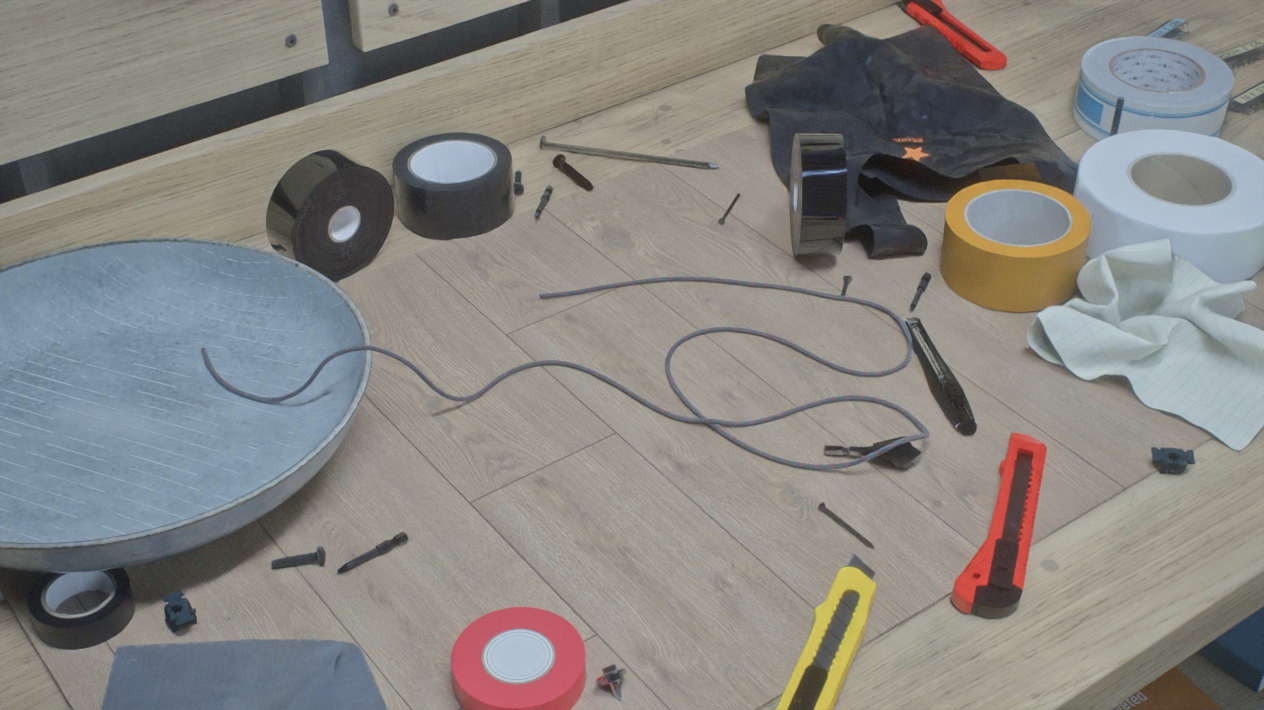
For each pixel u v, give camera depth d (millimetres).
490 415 1170
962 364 1217
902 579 1044
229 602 1028
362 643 1001
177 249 1237
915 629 1015
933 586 1039
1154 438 1152
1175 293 1268
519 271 1310
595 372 1203
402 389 1193
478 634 981
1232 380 1197
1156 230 1265
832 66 1498
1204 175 1347
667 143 1472
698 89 1549
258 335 1213
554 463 1130
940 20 1645
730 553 1062
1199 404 1179
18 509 1062
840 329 1250
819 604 1027
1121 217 1278
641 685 975
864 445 1145
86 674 983
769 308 1271
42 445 1116
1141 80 1525
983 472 1123
